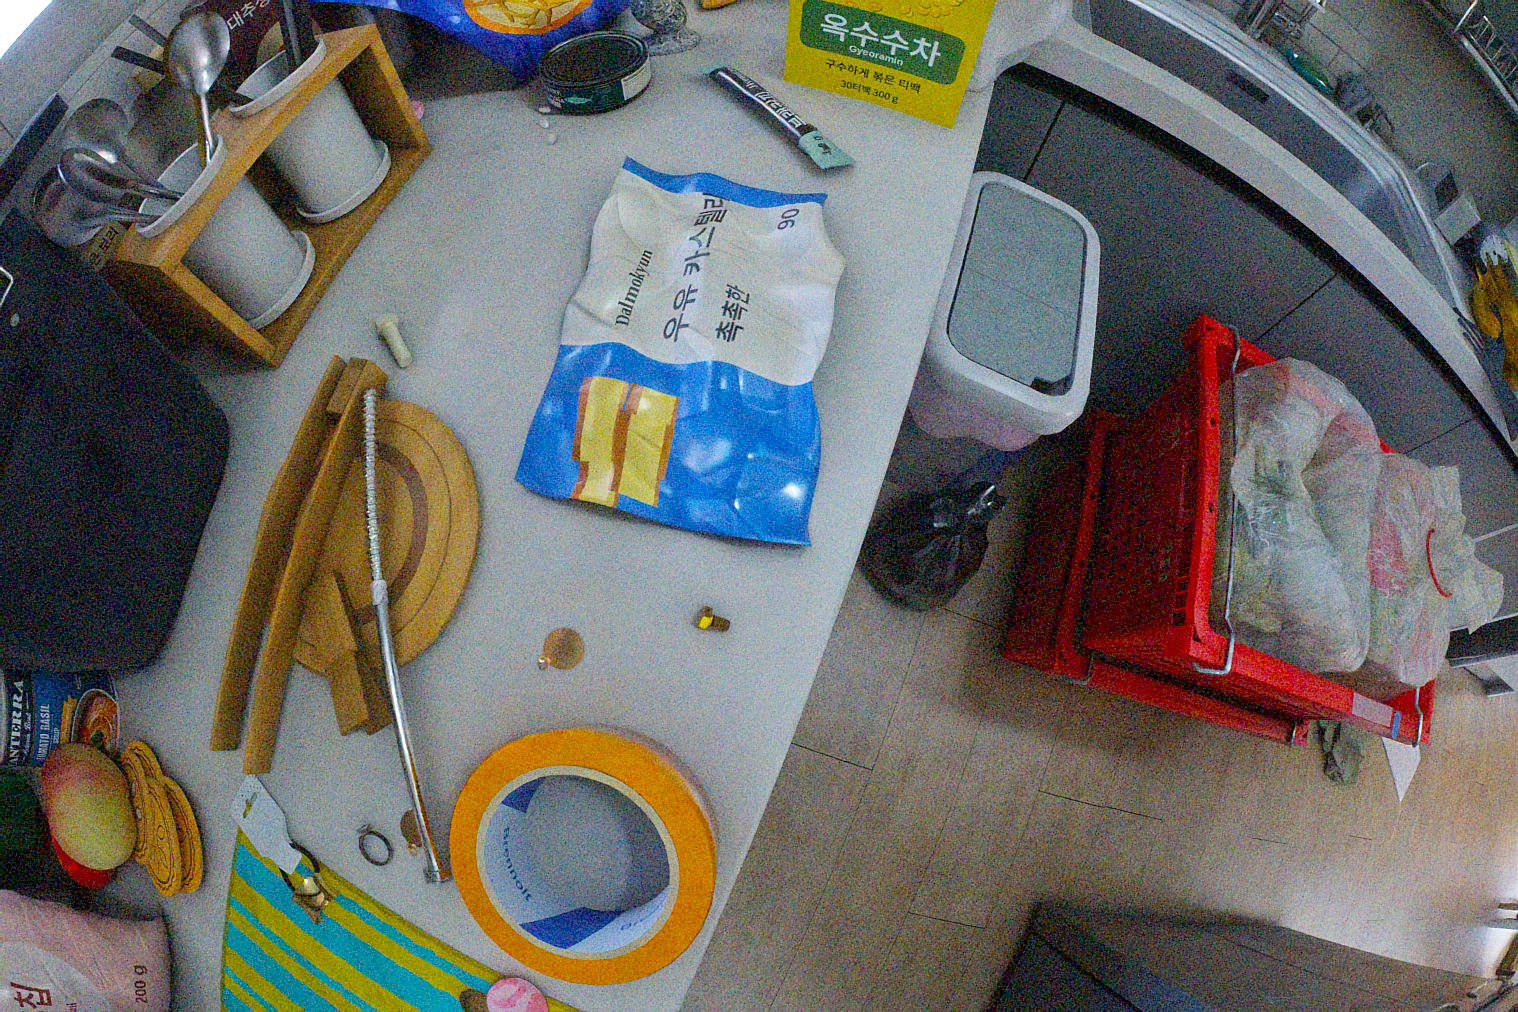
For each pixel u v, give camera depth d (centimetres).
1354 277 49.6
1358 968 50.0
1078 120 52.8
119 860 17.2
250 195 23.4
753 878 101.1
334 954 21.5
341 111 26.4
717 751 25.8
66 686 19.1
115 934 14.6
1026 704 110.7
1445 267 43.8
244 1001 19.4
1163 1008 51.8
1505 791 95.3
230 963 20.1
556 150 35.1
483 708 25.9
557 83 33.1
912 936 98.1
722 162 34.8
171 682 24.8
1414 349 47.4
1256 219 50.6
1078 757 107.9
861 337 31.4
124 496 20.1
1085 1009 66.6
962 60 30.7
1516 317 30.5
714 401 28.5
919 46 30.9
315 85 22.1
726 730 26.1
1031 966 87.6
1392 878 93.5
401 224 33.4
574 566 27.8
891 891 100.7
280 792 23.9
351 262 32.6
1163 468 70.4
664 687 26.5
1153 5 57.7
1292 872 98.1
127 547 20.8
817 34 32.7
